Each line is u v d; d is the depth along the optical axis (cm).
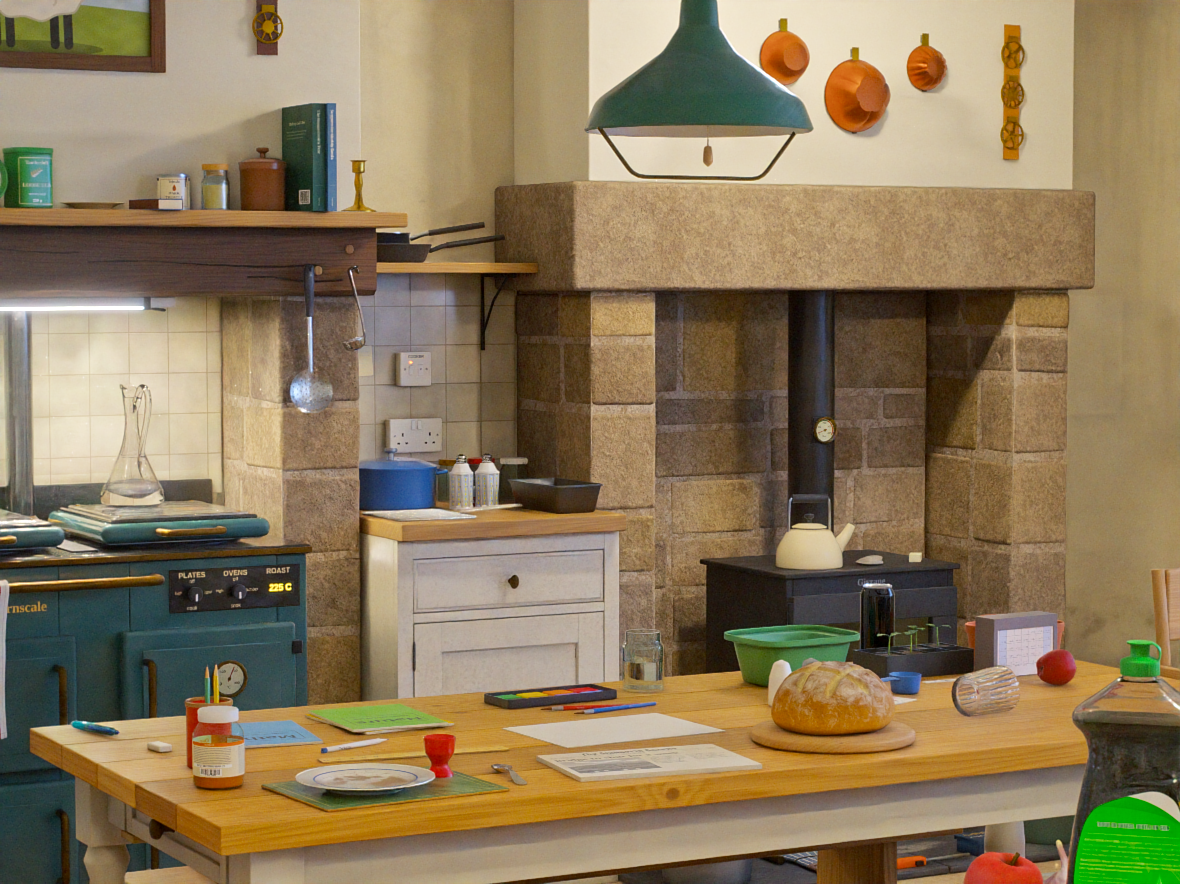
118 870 434.4
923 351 762.1
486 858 387.1
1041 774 433.3
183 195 609.5
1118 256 796.8
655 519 724.5
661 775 395.8
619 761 403.9
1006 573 734.6
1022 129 723.6
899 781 410.8
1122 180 795.9
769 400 739.5
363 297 682.9
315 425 636.5
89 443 651.4
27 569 579.3
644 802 389.9
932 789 423.3
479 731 434.9
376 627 640.3
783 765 404.3
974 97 717.8
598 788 386.4
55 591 574.6
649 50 670.7
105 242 605.9
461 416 697.7
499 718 448.0
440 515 643.6
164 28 611.3
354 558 643.8
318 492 638.1
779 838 410.4
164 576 593.9
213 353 665.0
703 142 679.5
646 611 679.8
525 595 644.6
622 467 673.9
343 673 643.7
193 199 619.3
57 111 603.1
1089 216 734.3
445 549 634.0
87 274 604.3
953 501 755.8
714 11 436.1
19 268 596.9
